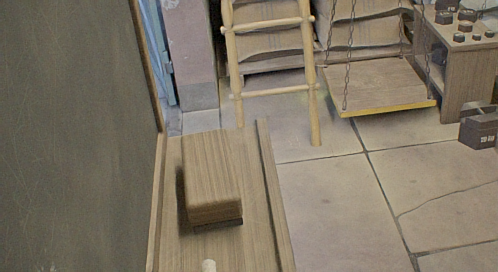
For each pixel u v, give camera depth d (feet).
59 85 0.845
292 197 7.047
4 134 0.617
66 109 0.866
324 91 9.159
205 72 8.672
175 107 9.250
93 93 1.048
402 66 8.574
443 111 7.857
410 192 6.869
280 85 9.482
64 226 0.783
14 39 0.679
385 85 8.141
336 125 8.287
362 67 8.675
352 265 5.988
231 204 1.448
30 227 0.657
